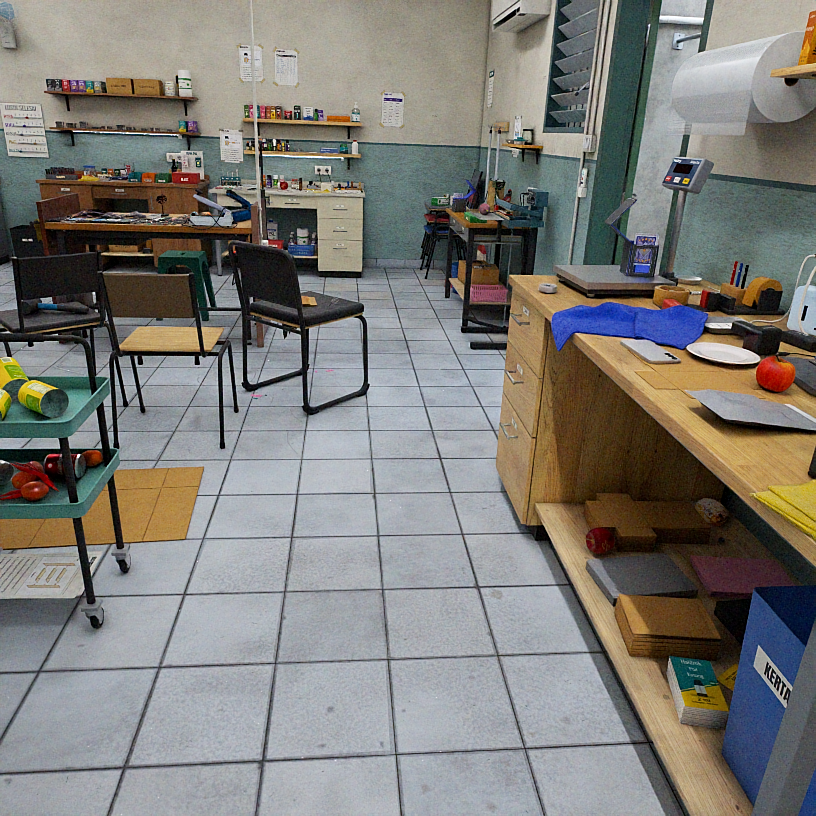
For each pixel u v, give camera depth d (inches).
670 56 197.61
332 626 75.82
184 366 155.46
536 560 89.09
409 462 114.26
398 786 57.57
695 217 101.63
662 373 57.65
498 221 172.13
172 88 240.83
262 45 242.59
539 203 167.39
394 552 89.61
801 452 43.86
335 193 242.76
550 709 65.92
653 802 57.03
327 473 109.55
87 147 250.15
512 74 212.32
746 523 88.70
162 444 117.26
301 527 94.42
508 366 99.07
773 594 49.42
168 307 104.84
